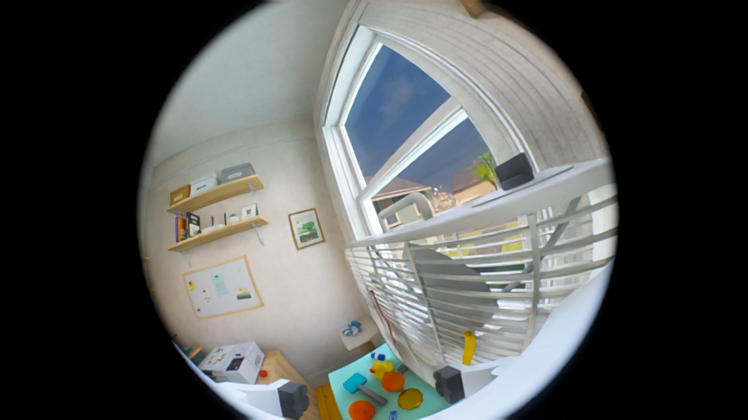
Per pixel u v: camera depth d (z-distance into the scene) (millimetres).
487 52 59
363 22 167
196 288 294
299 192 981
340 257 1007
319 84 798
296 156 1036
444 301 102
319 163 1134
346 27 253
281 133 1000
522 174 53
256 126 861
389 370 258
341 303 892
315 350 644
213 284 413
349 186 798
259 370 236
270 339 515
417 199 159
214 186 491
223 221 594
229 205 645
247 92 484
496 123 149
